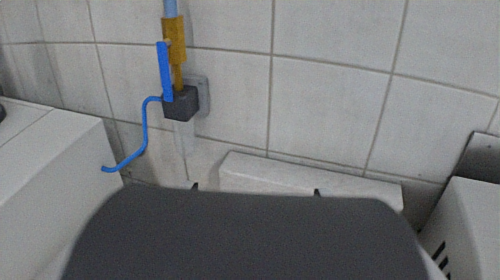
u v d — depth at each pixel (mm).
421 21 273
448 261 260
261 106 402
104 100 495
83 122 371
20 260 266
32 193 282
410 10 272
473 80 285
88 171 372
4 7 447
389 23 288
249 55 364
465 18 253
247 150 454
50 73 506
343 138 389
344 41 316
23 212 270
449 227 281
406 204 415
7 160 298
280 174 412
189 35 373
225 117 432
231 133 445
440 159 355
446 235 283
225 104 419
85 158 363
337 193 381
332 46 324
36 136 342
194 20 359
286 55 349
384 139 369
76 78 488
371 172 404
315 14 310
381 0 277
